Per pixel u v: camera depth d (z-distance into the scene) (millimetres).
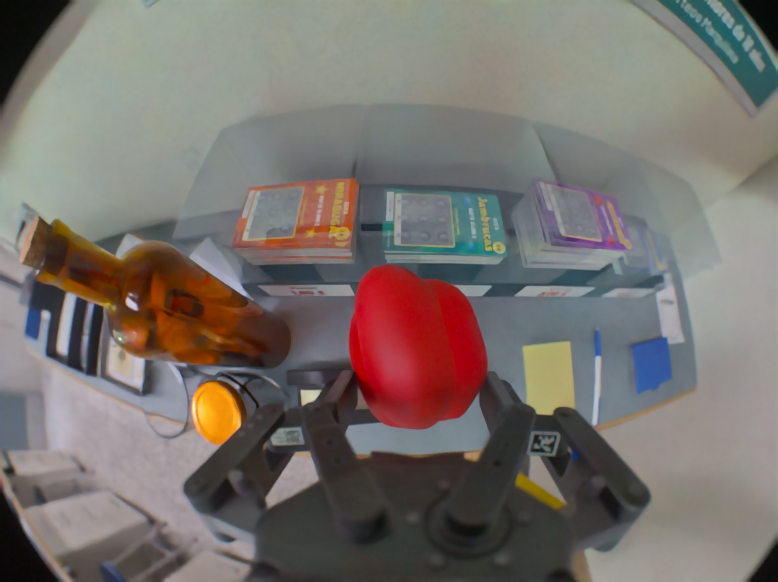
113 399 252
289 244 228
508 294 313
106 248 335
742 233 184
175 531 777
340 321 312
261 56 141
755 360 154
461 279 272
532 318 319
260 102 189
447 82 187
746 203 162
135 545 453
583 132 216
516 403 100
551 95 181
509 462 61
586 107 183
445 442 275
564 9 92
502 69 165
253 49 131
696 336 308
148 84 116
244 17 99
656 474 329
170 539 743
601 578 319
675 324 321
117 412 965
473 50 151
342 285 276
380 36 141
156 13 56
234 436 74
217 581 522
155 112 151
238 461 62
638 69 115
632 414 280
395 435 276
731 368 208
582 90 165
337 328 309
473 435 277
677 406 331
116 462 846
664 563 170
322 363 297
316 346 302
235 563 708
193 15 77
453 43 146
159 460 924
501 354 305
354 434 275
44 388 838
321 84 183
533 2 95
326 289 288
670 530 212
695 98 105
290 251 240
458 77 180
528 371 295
